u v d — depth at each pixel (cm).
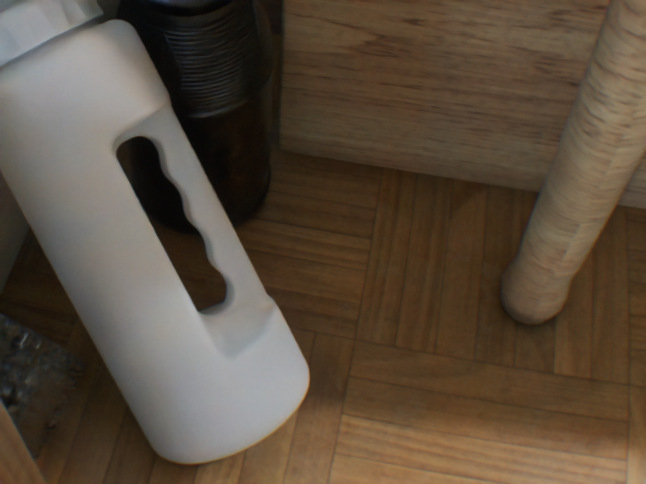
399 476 44.6
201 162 50.1
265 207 57.0
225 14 44.5
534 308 47.4
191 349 40.4
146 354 40.8
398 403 47.4
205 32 44.4
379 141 56.2
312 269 53.6
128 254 40.2
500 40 47.4
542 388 46.7
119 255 40.2
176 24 44.4
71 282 42.1
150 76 42.4
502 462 44.3
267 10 68.8
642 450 43.4
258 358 41.2
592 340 48.2
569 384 46.6
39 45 41.2
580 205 40.3
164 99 42.6
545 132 51.3
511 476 43.7
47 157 40.2
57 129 39.9
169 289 40.3
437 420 46.4
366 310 51.4
